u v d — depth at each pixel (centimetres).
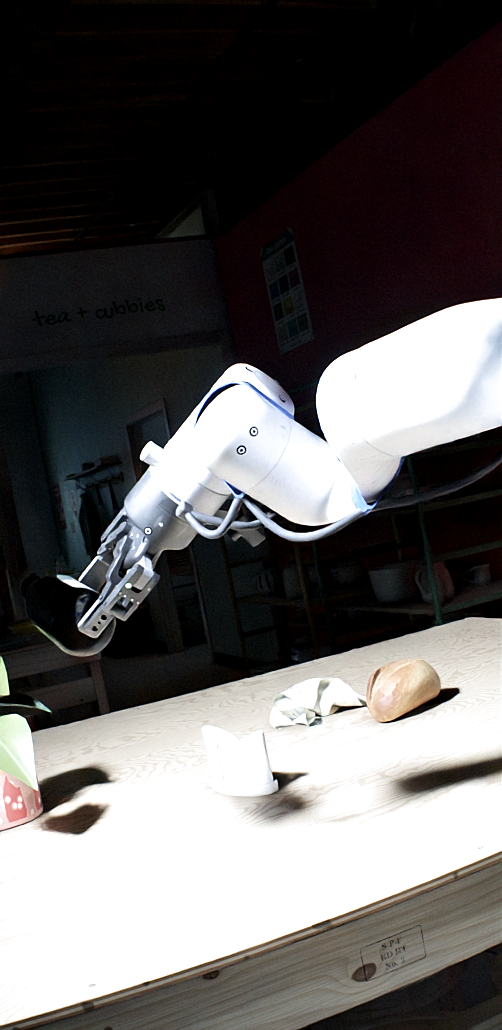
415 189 457.6
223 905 94.1
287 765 141.2
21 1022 75.4
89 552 1088.2
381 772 129.1
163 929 90.4
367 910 88.5
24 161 567.7
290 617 671.2
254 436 83.7
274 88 542.9
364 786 124.6
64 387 1104.2
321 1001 86.6
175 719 186.5
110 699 741.5
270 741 157.0
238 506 90.0
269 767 128.9
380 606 435.7
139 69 482.2
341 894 91.8
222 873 103.0
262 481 85.6
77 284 633.2
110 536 102.3
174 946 86.2
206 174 621.1
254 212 611.0
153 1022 80.2
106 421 977.2
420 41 518.1
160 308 654.6
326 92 556.1
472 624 228.2
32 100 487.1
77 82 468.9
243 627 750.3
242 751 129.3
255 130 552.4
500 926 94.7
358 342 530.2
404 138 456.7
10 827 131.5
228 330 672.9
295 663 547.7
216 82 502.3
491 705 152.0
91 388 1005.7
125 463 944.3
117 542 101.6
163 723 184.8
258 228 610.2
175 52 460.2
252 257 625.0
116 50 448.2
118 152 591.4
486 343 62.9
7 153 540.7
